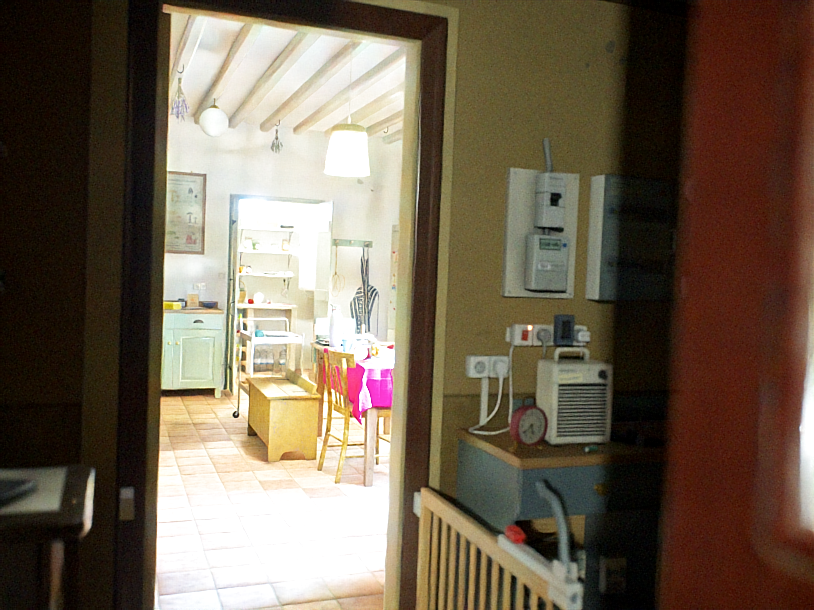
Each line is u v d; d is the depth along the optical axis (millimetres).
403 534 2303
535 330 2408
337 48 5254
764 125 410
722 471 433
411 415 2291
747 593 414
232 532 3807
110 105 1959
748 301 418
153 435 2144
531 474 1997
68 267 1945
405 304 2297
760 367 409
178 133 7866
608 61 2495
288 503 4314
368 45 4907
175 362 7461
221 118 6578
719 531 434
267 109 7379
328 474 4957
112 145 1966
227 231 8095
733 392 426
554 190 2343
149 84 1978
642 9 2532
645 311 2599
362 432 6287
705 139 451
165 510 4104
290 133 8283
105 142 1960
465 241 2342
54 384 1947
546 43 2409
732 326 428
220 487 4569
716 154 443
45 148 1912
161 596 3044
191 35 4849
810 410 380
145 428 2018
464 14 2303
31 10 1885
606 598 2222
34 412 1934
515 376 2429
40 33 1895
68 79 1923
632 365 2590
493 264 2381
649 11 2542
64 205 1934
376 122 7805
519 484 1996
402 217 2686
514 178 2361
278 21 2103
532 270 2341
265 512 4137
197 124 7918
